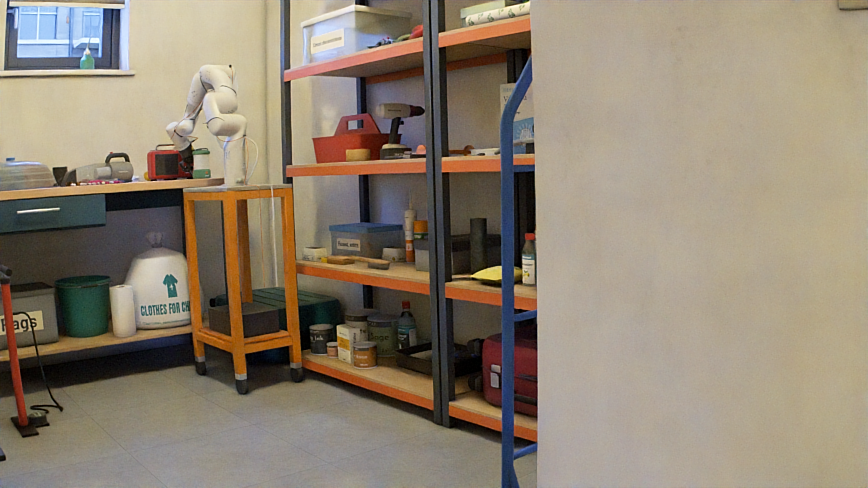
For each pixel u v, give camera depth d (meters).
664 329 1.078
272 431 2.579
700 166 1.011
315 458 2.327
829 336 0.887
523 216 2.821
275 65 4.150
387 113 2.949
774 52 0.907
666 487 1.091
